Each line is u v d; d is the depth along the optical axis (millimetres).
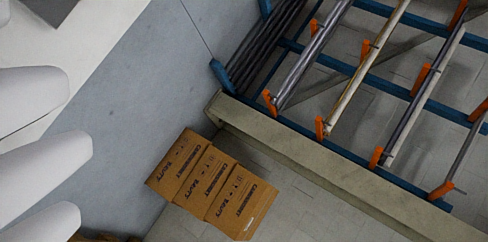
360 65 2276
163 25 1839
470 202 2356
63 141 87
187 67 2189
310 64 2635
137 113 1997
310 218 2546
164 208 2825
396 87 2489
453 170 2072
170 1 1799
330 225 2500
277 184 2692
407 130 2280
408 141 2592
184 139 2465
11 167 73
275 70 2814
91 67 553
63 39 491
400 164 2545
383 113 2712
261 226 2604
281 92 2337
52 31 472
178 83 2189
